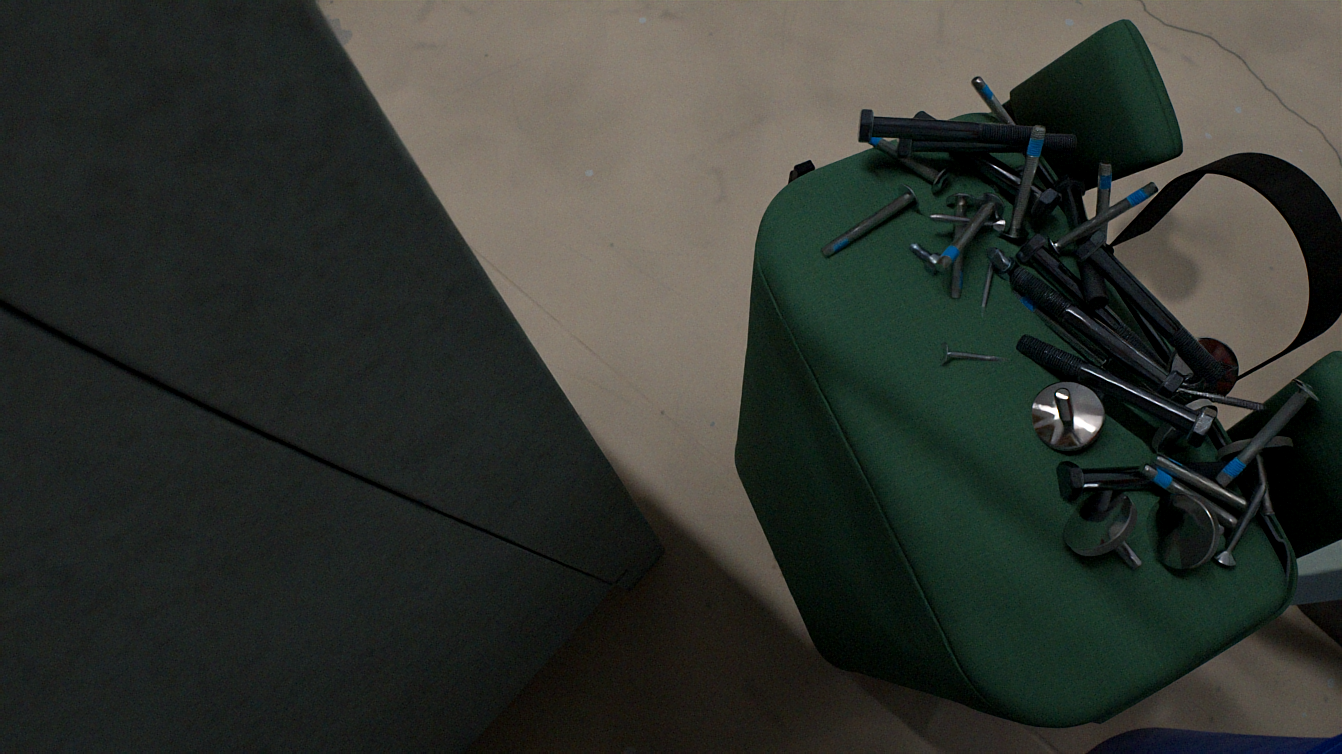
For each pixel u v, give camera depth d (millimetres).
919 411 302
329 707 274
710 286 882
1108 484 278
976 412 299
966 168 343
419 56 1047
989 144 324
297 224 116
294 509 169
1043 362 298
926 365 308
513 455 256
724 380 838
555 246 916
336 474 174
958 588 279
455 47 1048
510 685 563
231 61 89
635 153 958
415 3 1089
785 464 438
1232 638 266
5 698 123
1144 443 290
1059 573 275
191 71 86
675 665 734
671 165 948
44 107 73
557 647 622
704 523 782
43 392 96
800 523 462
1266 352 804
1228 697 678
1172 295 838
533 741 716
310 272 125
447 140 987
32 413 96
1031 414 296
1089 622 268
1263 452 271
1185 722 675
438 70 1034
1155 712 681
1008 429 295
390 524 215
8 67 67
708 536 777
